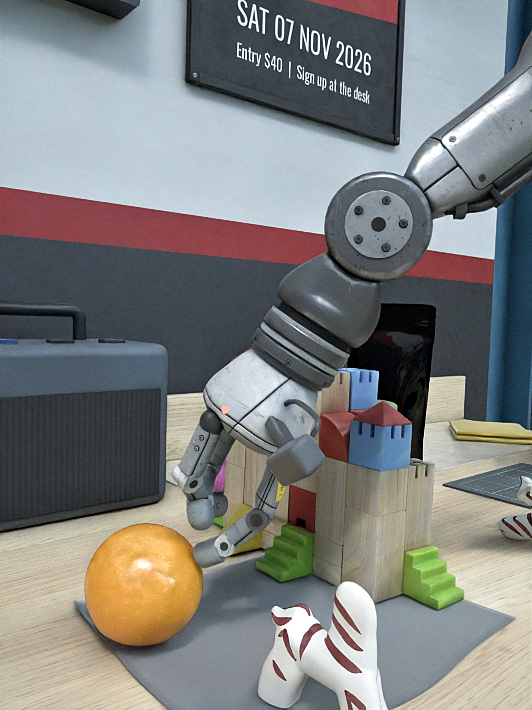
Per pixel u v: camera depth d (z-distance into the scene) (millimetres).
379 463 477
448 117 1351
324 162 1128
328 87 1108
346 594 323
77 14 826
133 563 388
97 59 847
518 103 350
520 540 641
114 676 381
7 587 498
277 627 351
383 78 1198
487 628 451
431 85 1307
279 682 347
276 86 1034
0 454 602
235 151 1002
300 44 1060
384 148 1228
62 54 817
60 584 507
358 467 493
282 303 387
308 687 374
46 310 720
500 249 1657
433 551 511
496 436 1145
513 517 639
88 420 657
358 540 492
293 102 1054
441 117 1336
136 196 898
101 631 394
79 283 853
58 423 637
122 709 350
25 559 555
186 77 929
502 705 363
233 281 1017
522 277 1668
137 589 382
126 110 879
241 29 982
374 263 357
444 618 465
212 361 1002
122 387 682
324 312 365
